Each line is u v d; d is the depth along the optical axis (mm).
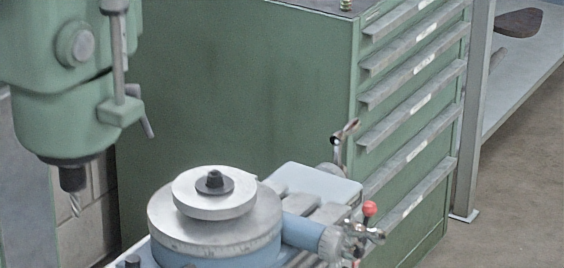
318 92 2583
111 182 3181
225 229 1660
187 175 1726
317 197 1917
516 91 3817
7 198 1585
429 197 3175
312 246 1711
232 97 2729
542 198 3569
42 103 1290
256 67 2651
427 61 2808
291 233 1726
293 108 2642
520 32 4206
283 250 1740
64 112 1294
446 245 3330
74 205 1425
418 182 3069
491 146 3868
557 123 4025
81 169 1394
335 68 2530
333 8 2507
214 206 1648
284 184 1982
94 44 1244
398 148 2884
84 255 3160
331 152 2634
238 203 1657
